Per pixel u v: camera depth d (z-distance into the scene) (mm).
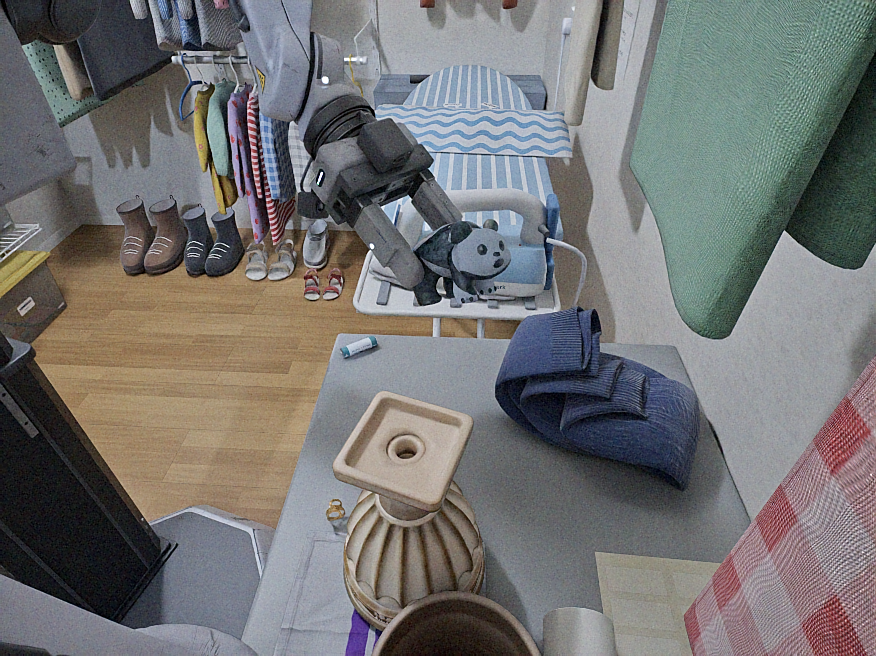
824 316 415
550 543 485
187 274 2366
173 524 1160
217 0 1516
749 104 216
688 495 522
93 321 2114
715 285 231
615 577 460
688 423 522
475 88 1534
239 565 1087
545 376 568
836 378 399
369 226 427
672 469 484
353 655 414
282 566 472
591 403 537
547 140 1195
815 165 189
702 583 455
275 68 433
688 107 290
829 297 410
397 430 372
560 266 1574
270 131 1857
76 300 2225
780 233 209
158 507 1470
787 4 197
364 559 397
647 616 435
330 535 493
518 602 446
